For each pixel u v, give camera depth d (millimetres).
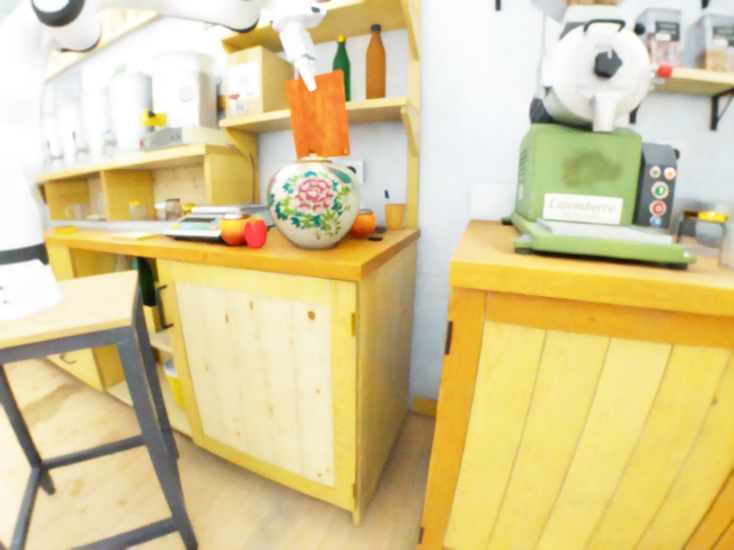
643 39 684
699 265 438
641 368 411
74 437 1093
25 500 667
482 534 593
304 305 700
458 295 494
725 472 377
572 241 449
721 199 754
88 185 1906
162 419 999
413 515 875
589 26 432
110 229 1178
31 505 667
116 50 1564
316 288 669
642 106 793
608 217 563
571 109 502
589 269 410
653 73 458
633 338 404
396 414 1146
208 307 826
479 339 497
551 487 510
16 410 744
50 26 457
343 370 693
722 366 360
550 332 456
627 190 539
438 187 1102
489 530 583
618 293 380
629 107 460
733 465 370
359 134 1163
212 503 897
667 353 392
